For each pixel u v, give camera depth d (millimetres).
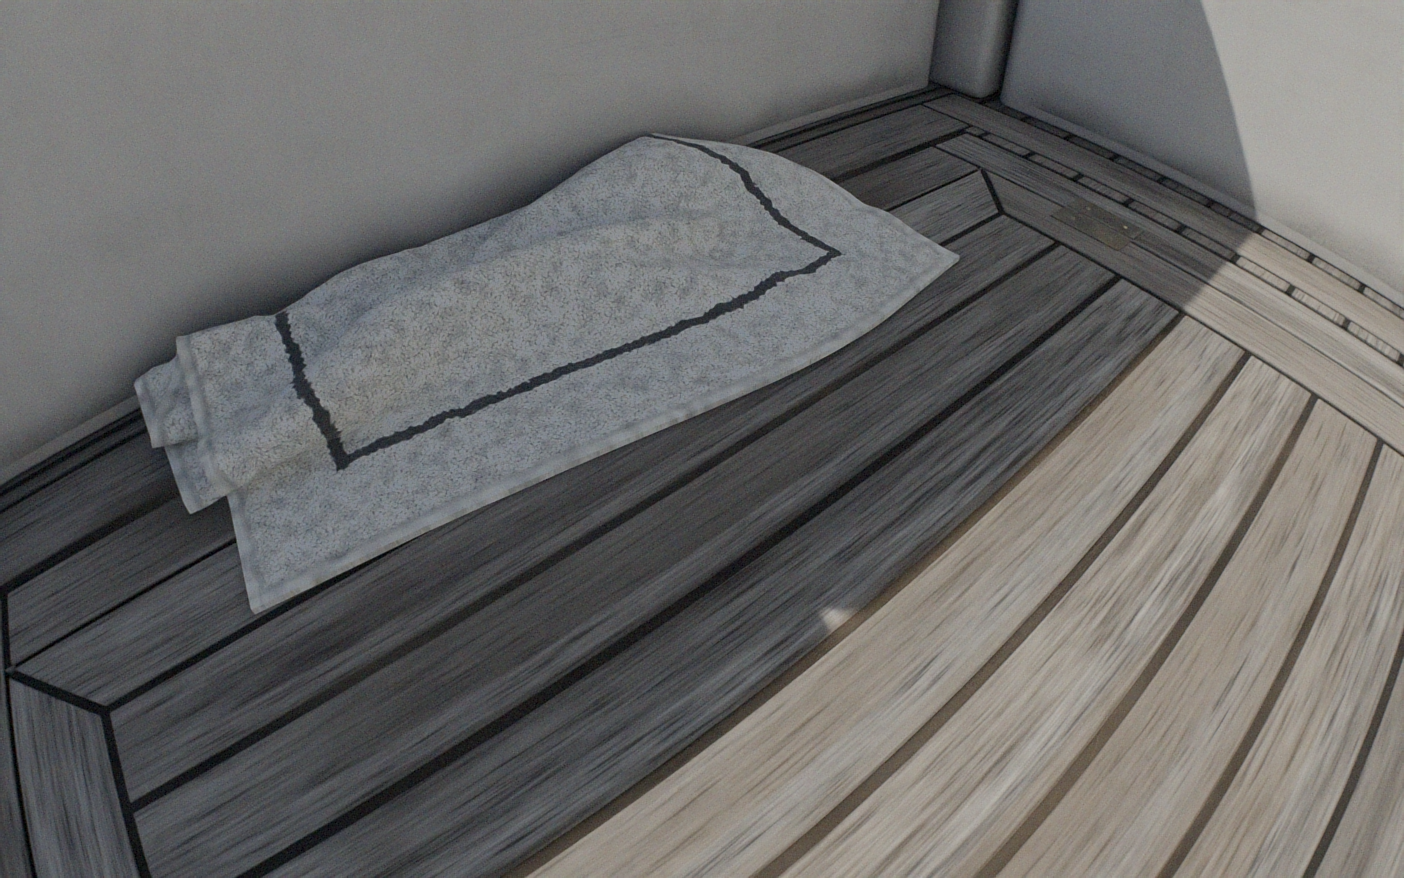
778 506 327
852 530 317
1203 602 280
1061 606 283
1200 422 359
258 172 360
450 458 346
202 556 309
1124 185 555
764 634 282
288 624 284
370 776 239
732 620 287
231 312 393
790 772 242
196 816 222
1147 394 373
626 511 329
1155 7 500
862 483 336
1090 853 211
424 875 215
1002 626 279
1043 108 638
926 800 231
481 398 375
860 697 261
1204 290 446
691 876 217
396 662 273
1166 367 389
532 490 336
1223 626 269
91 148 291
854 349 403
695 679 269
